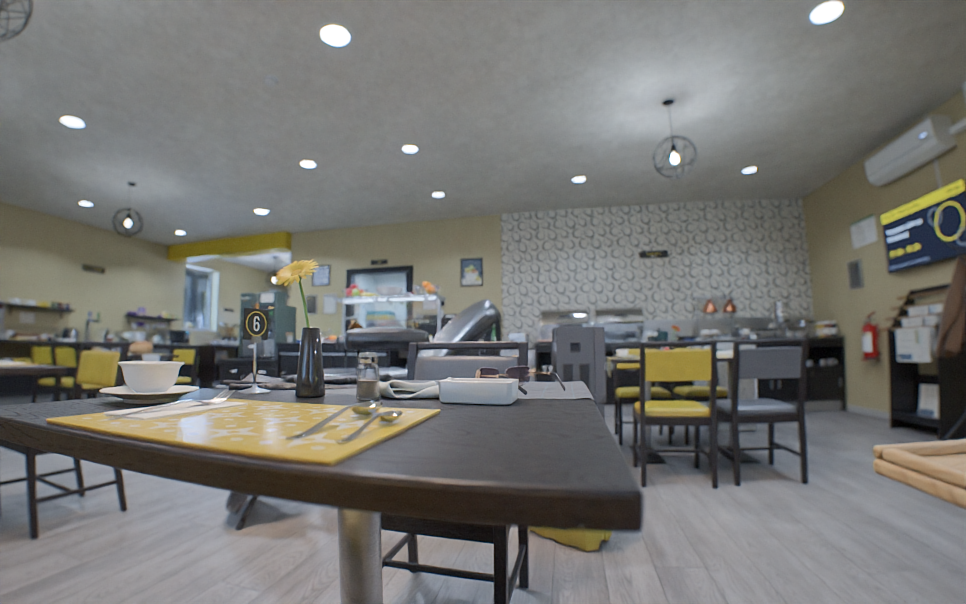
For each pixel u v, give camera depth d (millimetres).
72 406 508
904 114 2990
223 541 1616
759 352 2255
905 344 3106
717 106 3229
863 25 2116
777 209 5293
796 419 2220
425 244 6447
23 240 4997
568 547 1635
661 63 2743
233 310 9299
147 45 2380
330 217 6257
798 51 2455
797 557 1366
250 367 3765
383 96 3201
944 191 2775
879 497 1794
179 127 3449
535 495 251
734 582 1266
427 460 317
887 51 2296
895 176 3306
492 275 6159
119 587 1180
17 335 4755
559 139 3926
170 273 7624
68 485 2059
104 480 2220
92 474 2302
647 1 2188
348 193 5293
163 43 2386
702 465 2692
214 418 453
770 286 5244
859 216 4039
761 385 4586
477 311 2331
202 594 1215
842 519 1622
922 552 1223
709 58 2643
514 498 254
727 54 2581
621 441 3402
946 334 2545
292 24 2361
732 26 2314
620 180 4896
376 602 663
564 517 246
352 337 1815
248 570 1401
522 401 672
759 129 3539
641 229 5716
